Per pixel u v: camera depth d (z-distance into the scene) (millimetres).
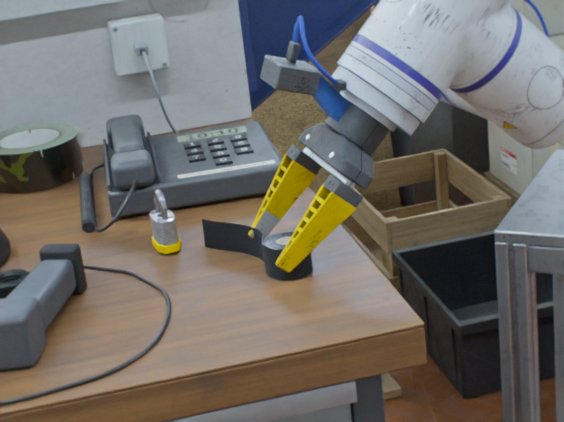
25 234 1343
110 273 1214
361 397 1091
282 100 3163
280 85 1099
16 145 1550
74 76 1588
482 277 2698
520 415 1600
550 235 1480
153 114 1629
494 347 2330
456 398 2361
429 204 3117
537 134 1198
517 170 2923
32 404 978
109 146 1498
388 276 2724
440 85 1128
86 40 1577
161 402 1001
